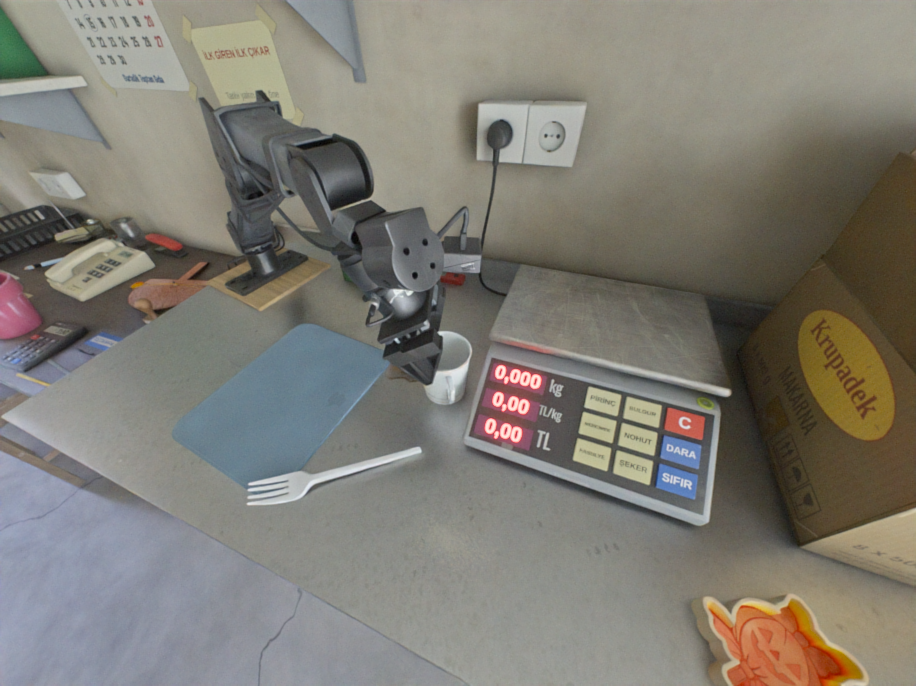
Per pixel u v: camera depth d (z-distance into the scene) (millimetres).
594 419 401
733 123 443
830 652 291
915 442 273
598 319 471
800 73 394
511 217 647
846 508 315
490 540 371
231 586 1042
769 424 440
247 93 678
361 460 445
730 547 358
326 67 588
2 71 782
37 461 1160
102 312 877
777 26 377
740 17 382
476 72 511
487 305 684
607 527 376
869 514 294
